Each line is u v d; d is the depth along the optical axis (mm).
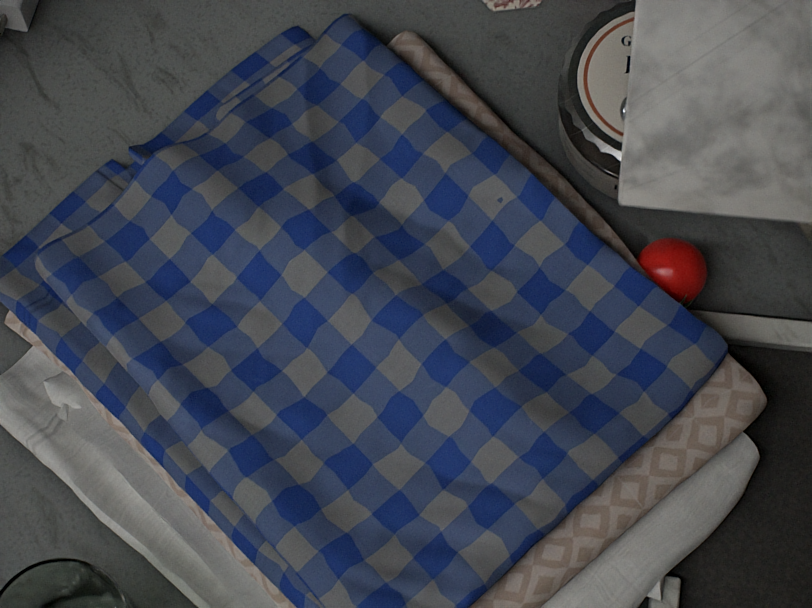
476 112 1086
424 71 1101
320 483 1001
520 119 1104
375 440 1007
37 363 1057
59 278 1052
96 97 1125
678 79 472
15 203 1101
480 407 991
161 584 1011
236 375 1026
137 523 1016
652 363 999
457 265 1040
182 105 1119
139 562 1016
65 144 1114
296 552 981
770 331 1033
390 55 1092
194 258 1051
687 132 479
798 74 467
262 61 1123
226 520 999
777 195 492
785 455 1016
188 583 999
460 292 1031
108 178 1100
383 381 1013
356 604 963
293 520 986
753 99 472
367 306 1019
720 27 463
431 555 968
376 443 1007
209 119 1108
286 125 1086
